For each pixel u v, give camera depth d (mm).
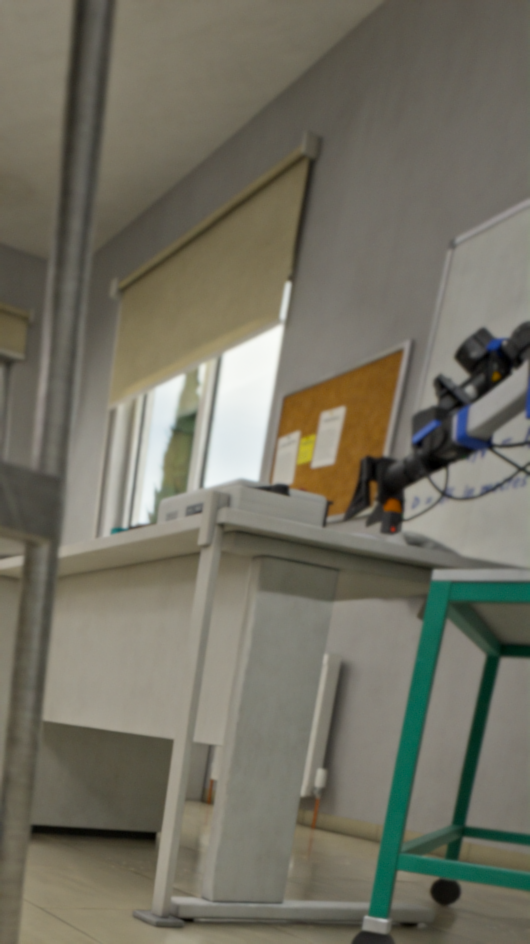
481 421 1960
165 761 3180
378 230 4276
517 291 3628
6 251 6646
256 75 4827
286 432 4698
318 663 1965
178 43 4683
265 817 1986
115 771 3110
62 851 2733
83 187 634
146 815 3190
